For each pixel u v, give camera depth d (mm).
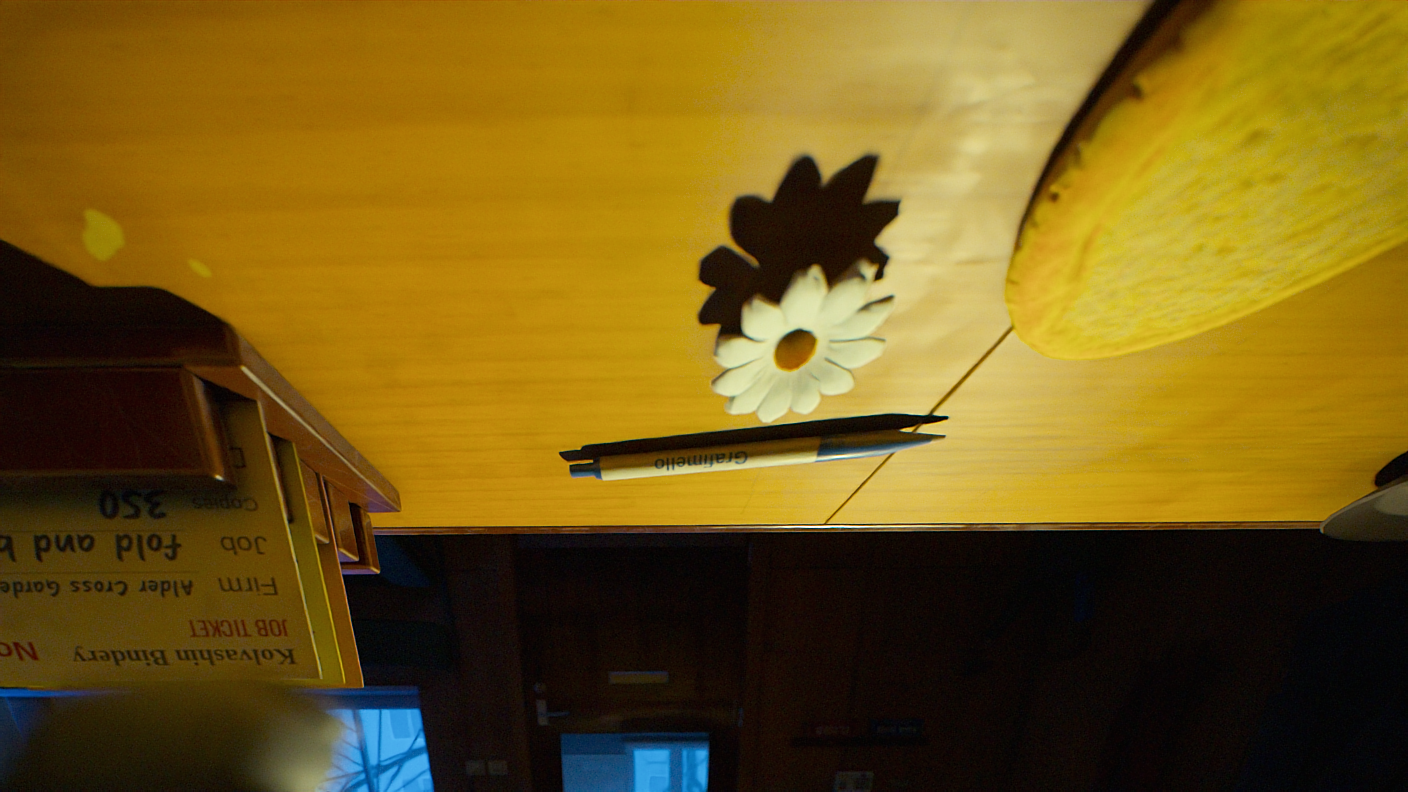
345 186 80
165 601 137
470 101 69
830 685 1674
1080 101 70
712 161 77
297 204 83
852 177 79
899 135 74
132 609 137
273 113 70
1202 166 73
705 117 71
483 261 93
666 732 1728
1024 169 78
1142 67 64
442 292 100
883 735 1697
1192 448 160
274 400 121
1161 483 183
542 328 109
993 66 66
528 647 1622
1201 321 102
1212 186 76
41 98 68
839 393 131
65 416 112
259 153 75
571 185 80
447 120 71
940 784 1800
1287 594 1016
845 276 89
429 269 95
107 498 128
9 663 142
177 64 65
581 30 62
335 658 159
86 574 134
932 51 64
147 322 106
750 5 60
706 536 1513
